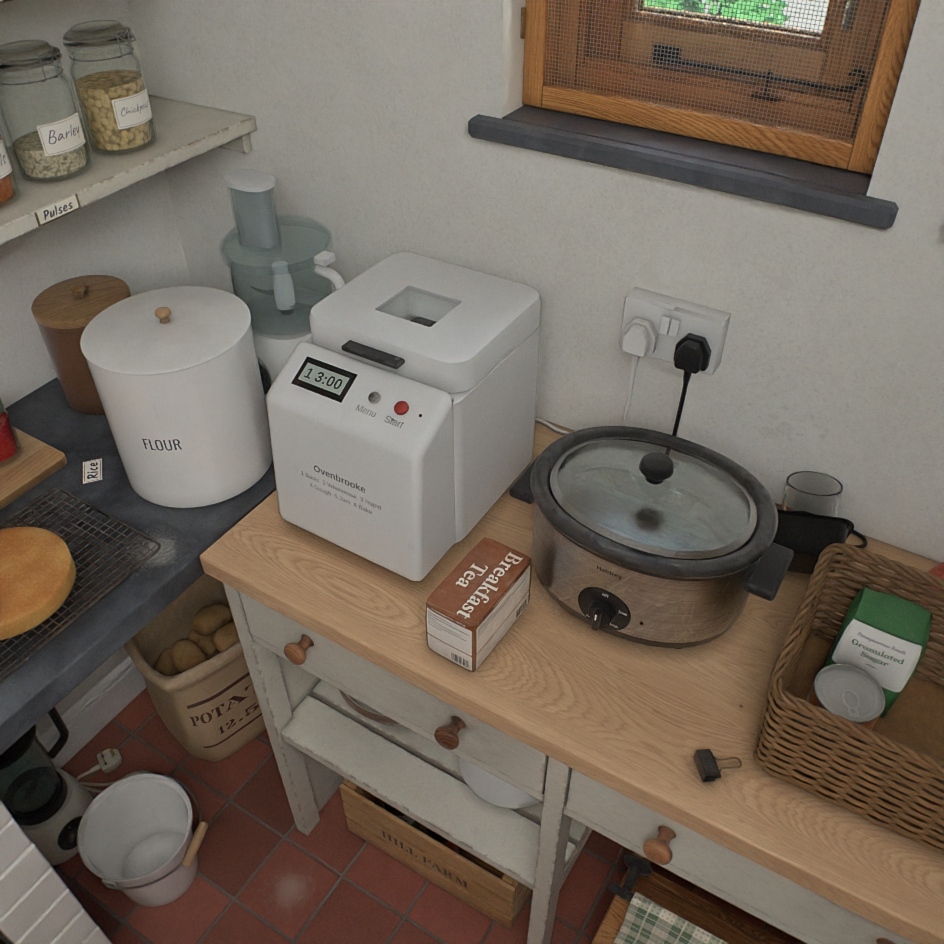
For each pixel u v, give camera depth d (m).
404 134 1.283
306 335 1.391
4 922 1.165
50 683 1.055
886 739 0.811
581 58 1.202
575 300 1.291
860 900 0.850
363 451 1.072
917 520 1.188
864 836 0.897
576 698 1.037
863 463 1.184
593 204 1.182
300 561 1.212
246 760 1.937
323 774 1.793
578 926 1.656
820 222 1.029
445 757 1.504
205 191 1.596
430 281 1.197
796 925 0.986
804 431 1.207
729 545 1.000
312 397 1.101
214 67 1.407
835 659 0.983
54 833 1.681
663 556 0.993
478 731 1.124
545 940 1.460
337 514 1.167
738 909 1.676
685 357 1.169
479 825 1.407
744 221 1.080
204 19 1.359
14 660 1.079
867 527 1.240
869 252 1.017
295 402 1.106
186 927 1.652
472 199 1.286
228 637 1.821
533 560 1.164
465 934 1.646
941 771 0.789
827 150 1.025
